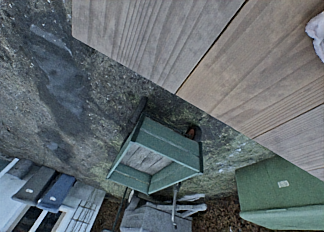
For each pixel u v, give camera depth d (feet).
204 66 0.556
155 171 4.941
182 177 3.259
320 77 0.494
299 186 3.549
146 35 0.517
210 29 0.462
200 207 5.838
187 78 0.616
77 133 6.213
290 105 0.598
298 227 3.890
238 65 0.526
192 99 0.685
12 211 10.101
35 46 3.396
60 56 3.464
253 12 0.408
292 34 0.425
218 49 0.501
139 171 5.138
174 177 3.606
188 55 0.538
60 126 6.081
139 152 4.151
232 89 0.602
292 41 0.437
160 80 0.645
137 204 9.634
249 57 0.498
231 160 5.257
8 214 9.920
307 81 0.513
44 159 10.303
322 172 0.888
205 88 0.627
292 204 3.504
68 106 4.904
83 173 10.746
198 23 0.457
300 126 0.666
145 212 7.245
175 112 4.057
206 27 0.460
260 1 0.387
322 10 0.373
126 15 0.482
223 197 8.291
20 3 2.734
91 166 9.105
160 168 4.670
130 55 0.586
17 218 10.383
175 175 3.609
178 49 0.530
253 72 0.533
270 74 0.524
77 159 8.706
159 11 0.455
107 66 3.405
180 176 3.361
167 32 0.495
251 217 4.245
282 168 4.129
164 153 2.607
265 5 0.391
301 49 0.447
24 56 3.690
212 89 0.623
